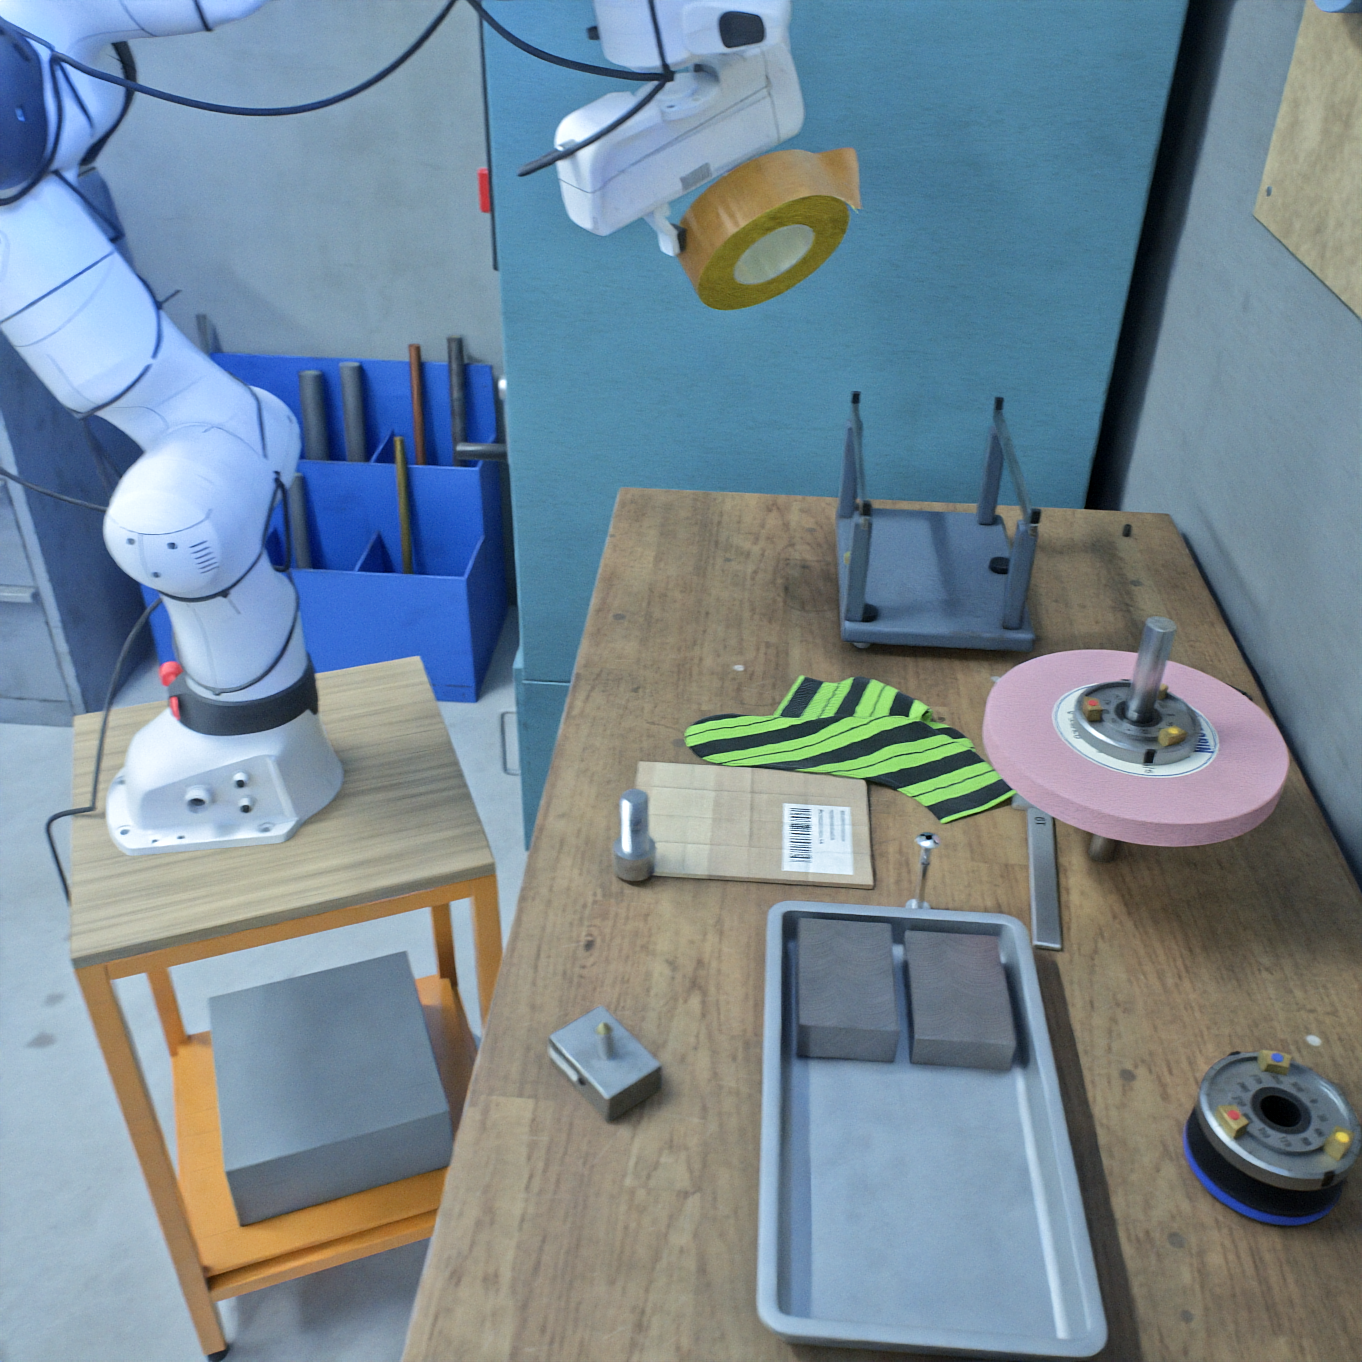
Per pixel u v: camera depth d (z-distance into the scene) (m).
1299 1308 0.689
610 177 0.933
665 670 1.170
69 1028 1.905
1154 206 1.635
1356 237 1.020
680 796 1.018
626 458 1.704
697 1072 0.807
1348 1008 0.859
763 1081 0.803
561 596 1.826
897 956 0.885
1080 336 1.574
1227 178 1.377
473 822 1.298
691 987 0.864
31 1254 1.615
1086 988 0.869
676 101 0.938
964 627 1.181
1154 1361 0.664
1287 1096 0.744
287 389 2.608
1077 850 0.982
